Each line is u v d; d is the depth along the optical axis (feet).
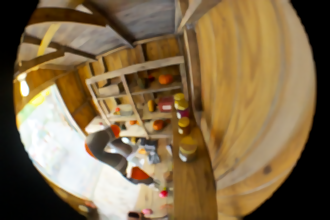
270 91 0.321
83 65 3.862
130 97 3.046
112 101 4.931
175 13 2.099
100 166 4.248
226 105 0.975
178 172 1.013
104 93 3.166
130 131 4.153
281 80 0.221
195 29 1.544
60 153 3.848
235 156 0.665
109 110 5.230
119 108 4.222
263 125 0.367
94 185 2.518
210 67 1.324
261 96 0.410
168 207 0.993
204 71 1.643
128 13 1.855
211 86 1.416
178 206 0.476
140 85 3.072
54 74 2.471
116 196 2.259
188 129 1.613
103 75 2.710
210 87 1.468
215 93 1.294
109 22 1.880
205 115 1.942
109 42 3.044
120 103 4.954
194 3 0.731
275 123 0.166
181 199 0.581
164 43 3.666
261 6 0.169
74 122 3.371
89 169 3.694
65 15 0.507
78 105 4.116
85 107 4.685
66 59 2.690
